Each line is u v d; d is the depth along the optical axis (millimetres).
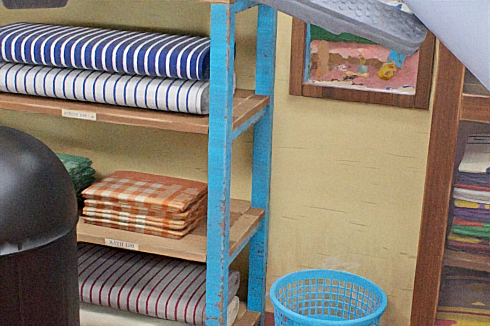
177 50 1757
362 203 2048
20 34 1879
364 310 2133
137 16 2100
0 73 1893
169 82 1789
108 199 1919
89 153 2268
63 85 1843
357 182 2036
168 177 2035
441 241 1587
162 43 1802
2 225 1482
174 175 2201
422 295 1633
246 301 2242
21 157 1538
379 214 2042
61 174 1604
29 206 1509
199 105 1748
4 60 1889
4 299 1527
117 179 2008
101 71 1862
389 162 1994
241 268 2217
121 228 1931
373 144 1994
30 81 1869
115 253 2164
